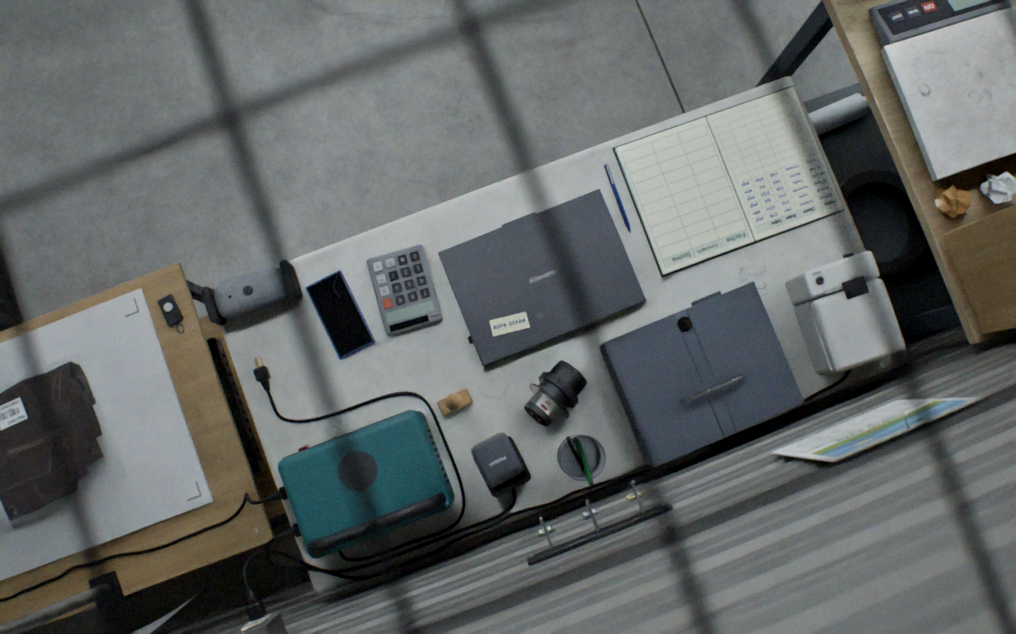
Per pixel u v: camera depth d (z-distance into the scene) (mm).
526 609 1138
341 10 2736
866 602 693
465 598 1331
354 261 1908
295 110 2703
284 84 2711
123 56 2718
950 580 632
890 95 1788
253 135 2694
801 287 1809
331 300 1889
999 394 179
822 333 1773
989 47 1737
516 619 1066
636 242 1916
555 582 175
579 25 2735
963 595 593
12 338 2027
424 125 2700
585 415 1878
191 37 2725
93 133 2693
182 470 1990
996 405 179
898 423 1297
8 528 1974
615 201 1925
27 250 2655
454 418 1876
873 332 1763
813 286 1778
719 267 1911
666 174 1920
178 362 2024
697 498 1456
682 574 176
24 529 1974
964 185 1770
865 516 901
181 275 2044
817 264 1913
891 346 182
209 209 2670
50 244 2657
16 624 1554
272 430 1871
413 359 1888
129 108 2701
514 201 1923
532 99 2710
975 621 549
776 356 1803
